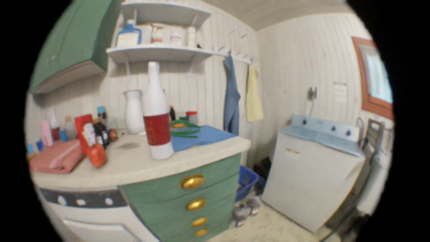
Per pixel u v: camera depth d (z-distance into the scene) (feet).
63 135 0.869
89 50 0.770
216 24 2.789
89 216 0.481
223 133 1.733
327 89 2.003
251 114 4.140
